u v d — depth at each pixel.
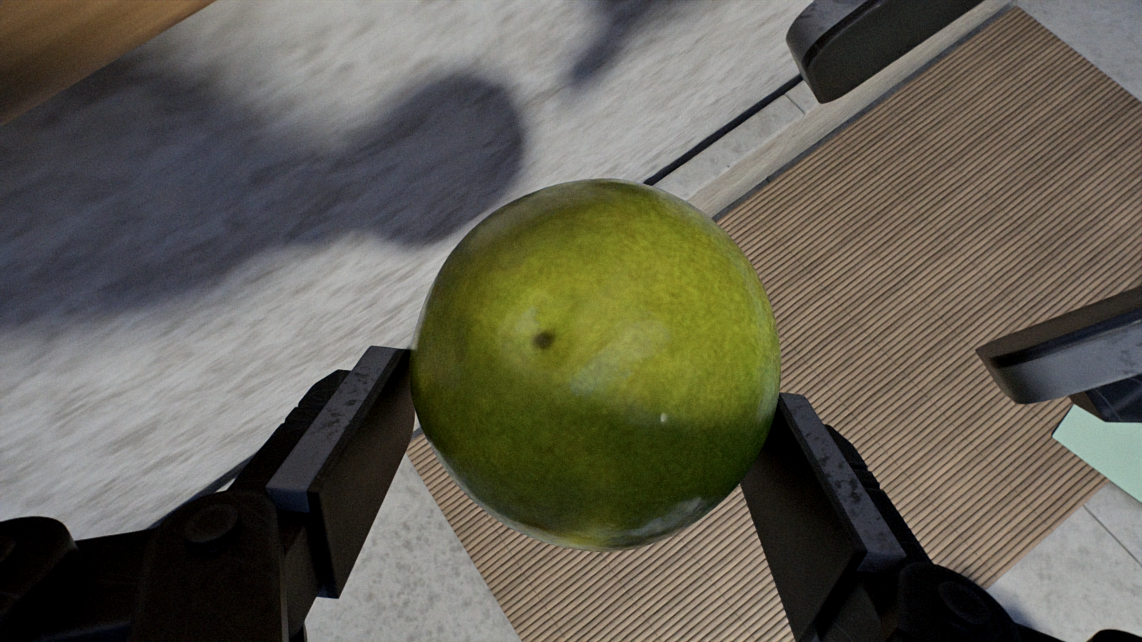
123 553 0.056
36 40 0.064
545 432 0.067
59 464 0.164
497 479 0.072
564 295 0.068
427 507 0.294
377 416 0.080
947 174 0.323
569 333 0.067
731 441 0.070
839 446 0.087
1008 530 0.270
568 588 0.275
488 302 0.071
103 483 0.188
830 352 0.299
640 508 0.070
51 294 0.114
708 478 0.070
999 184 0.320
